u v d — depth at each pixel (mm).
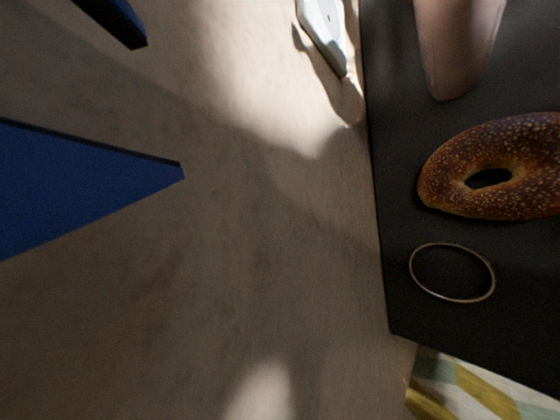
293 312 110
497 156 157
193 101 79
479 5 117
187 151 75
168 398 62
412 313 217
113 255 56
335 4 190
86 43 58
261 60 113
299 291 116
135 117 63
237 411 79
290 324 107
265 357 92
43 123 50
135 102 64
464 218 187
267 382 91
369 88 260
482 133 162
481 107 182
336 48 183
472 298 177
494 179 174
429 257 206
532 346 161
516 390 268
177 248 68
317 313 128
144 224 62
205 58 85
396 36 238
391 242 234
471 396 256
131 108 63
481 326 179
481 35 136
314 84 160
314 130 152
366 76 264
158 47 72
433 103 208
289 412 100
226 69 93
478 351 181
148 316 60
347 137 204
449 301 194
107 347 53
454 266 191
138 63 66
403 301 223
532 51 166
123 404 55
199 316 71
